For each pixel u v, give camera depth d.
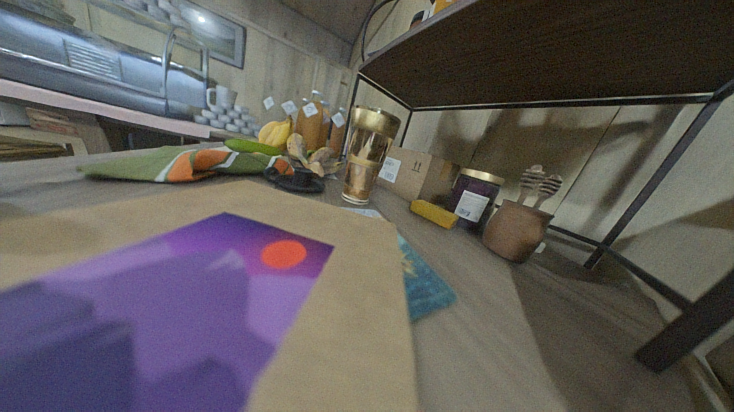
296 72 2.721
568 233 0.307
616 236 0.261
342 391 0.057
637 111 0.273
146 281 0.071
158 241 0.093
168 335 0.056
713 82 0.189
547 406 0.070
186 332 0.058
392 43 0.326
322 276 0.104
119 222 0.097
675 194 0.234
